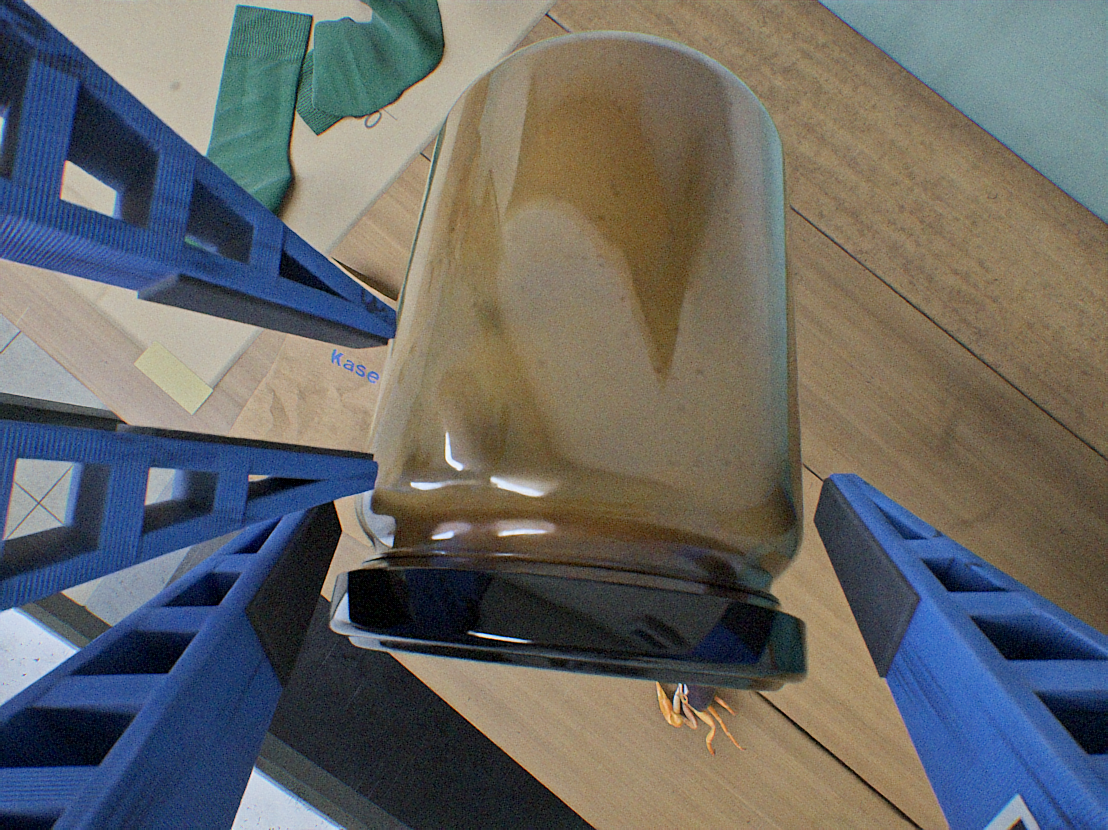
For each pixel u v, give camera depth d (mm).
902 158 461
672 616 76
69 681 62
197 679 63
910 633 73
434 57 456
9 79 57
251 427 431
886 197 459
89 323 445
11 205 50
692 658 75
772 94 464
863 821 426
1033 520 442
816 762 428
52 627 403
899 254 455
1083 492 444
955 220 458
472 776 982
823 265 454
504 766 984
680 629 75
